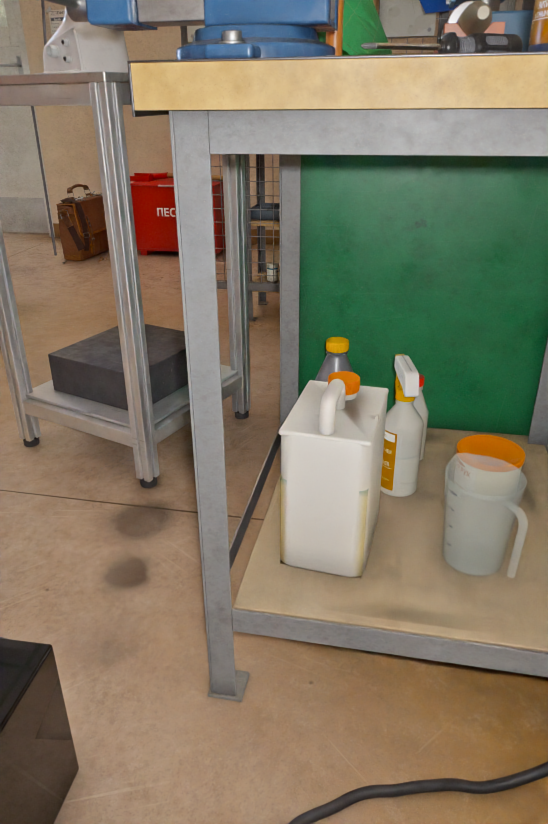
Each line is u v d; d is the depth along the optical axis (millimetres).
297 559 965
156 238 3704
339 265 1279
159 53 3668
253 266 3494
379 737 918
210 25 662
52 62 1378
